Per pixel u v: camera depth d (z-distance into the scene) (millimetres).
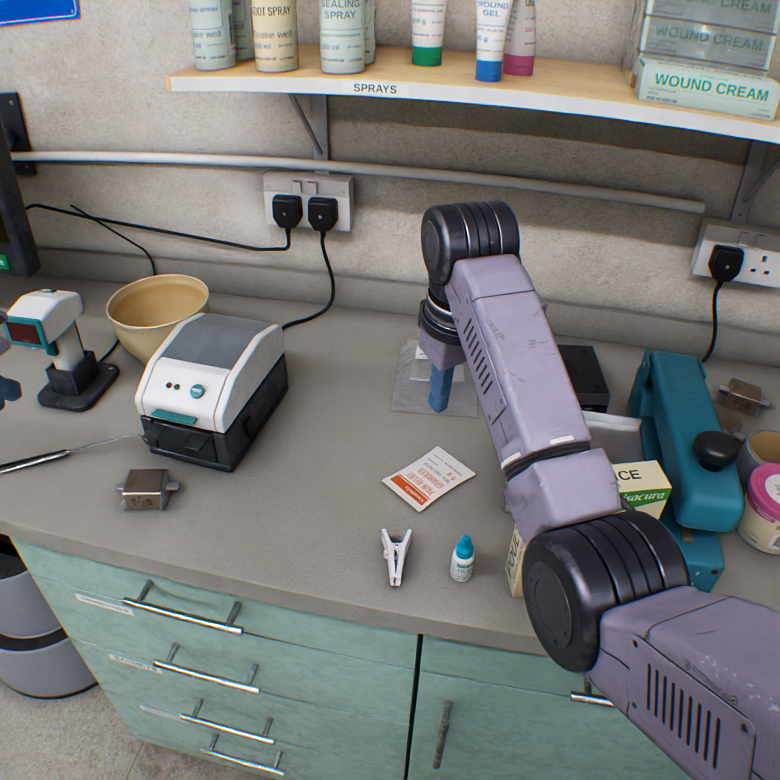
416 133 960
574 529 427
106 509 784
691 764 298
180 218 1144
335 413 935
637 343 1077
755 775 252
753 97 620
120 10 923
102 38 957
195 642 913
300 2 870
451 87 675
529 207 993
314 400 958
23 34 974
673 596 370
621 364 1038
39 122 1075
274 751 1135
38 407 939
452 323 594
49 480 820
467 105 917
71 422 913
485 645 745
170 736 1229
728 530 621
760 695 251
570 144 917
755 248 911
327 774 1153
